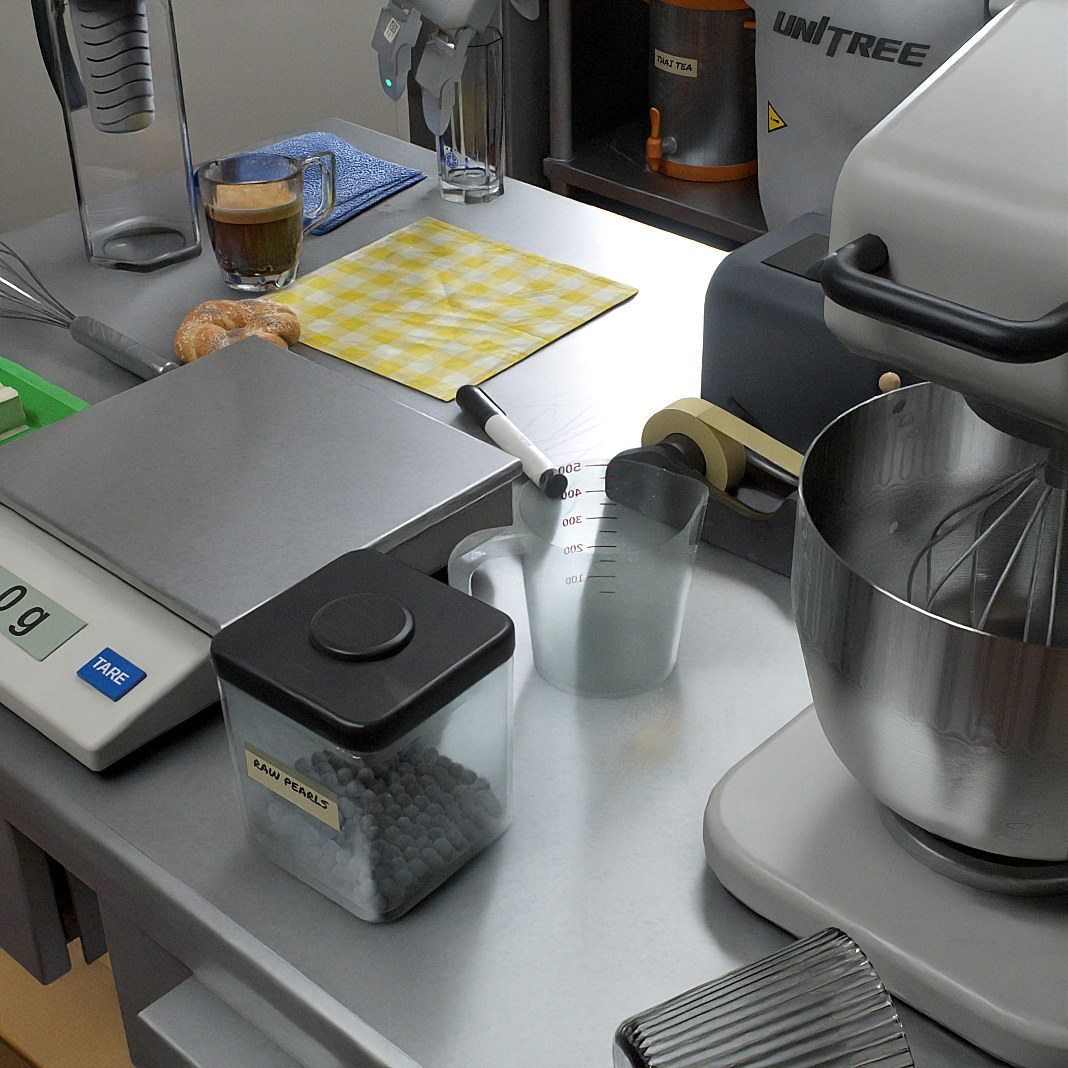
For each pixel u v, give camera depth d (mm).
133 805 898
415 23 1442
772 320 1123
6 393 1197
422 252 1446
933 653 684
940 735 700
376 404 1116
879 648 703
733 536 1069
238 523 1004
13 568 1006
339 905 838
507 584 1055
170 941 860
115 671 928
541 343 1308
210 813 892
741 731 939
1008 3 1307
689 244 1454
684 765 917
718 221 3189
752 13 3160
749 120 3272
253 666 792
